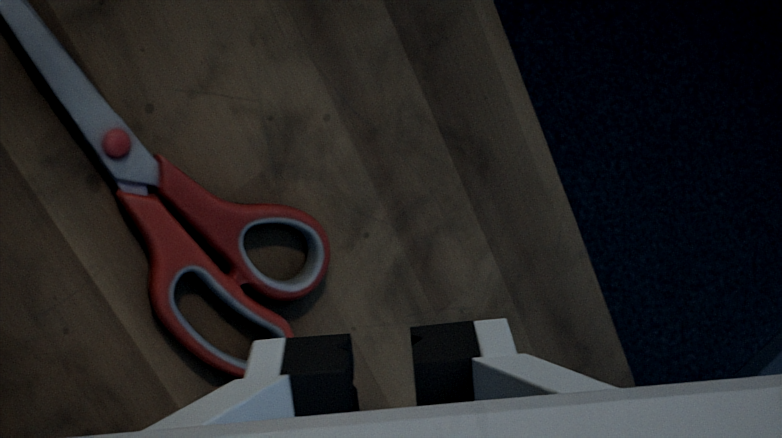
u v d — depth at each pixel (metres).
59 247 0.422
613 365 0.621
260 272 0.465
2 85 0.391
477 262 0.543
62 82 0.395
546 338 0.585
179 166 0.440
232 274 0.460
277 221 0.461
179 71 0.428
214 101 0.440
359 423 0.120
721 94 1.760
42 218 0.415
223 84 0.440
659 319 1.834
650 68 1.654
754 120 1.824
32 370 0.431
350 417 0.123
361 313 0.513
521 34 1.498
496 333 0.163
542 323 0.580
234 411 0.146
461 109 0.510
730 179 1.833
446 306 0.540
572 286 0.585
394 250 0.513
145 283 0.447
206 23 0.428
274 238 0.475
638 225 1.739
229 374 0.482
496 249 0.547
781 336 2.042
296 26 0.450
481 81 0.512
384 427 0.119
